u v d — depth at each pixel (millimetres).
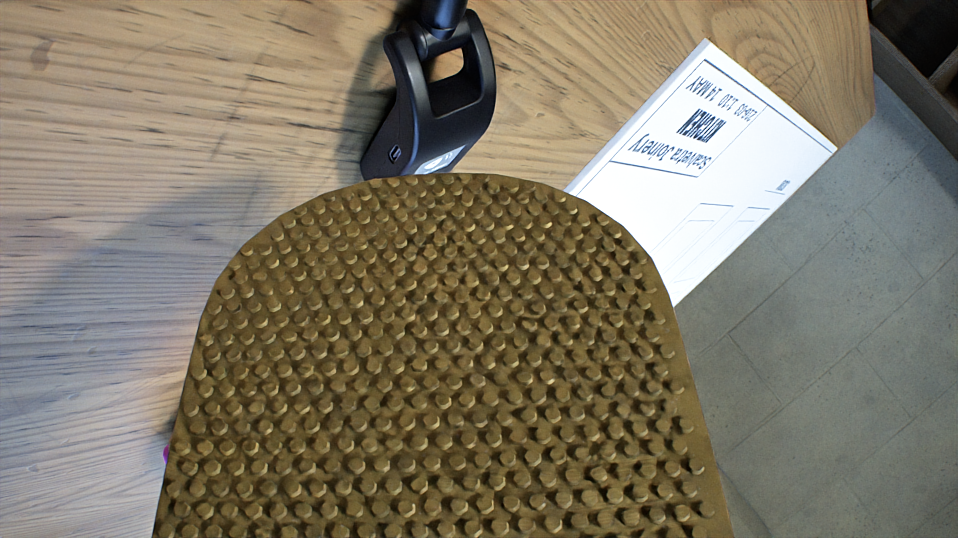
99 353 258
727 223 770
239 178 233
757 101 493
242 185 237
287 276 160
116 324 251
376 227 169
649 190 500
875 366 1621
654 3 305
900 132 1580
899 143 1583
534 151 352
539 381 139
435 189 178
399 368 141
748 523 1691
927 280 1557
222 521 120
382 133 242
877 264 1618
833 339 1673
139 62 171
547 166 375
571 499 122
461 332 147
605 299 153
